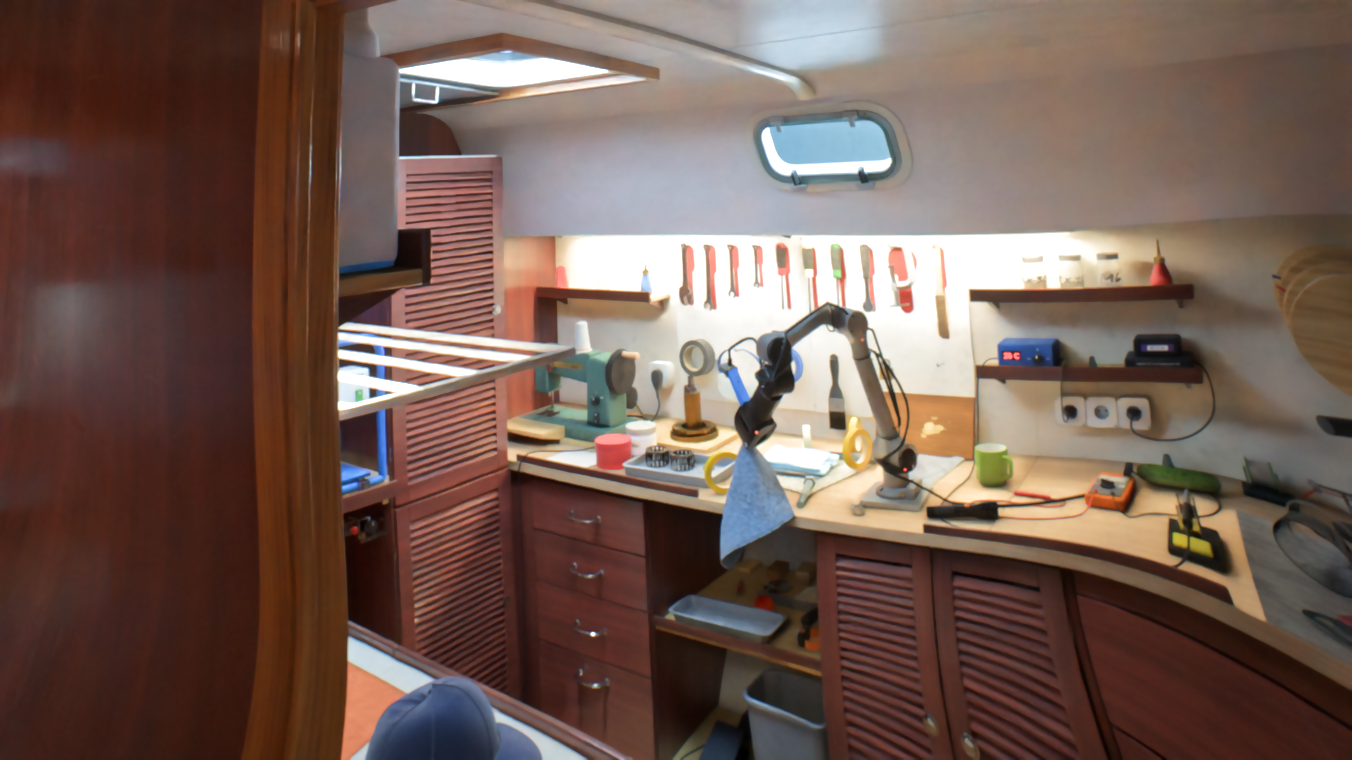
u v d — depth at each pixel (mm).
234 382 631
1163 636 1536
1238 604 1481
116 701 669
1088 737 1595
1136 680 1555
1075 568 1601
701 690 2311
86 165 852
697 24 1634
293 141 603
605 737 2207
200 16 736
